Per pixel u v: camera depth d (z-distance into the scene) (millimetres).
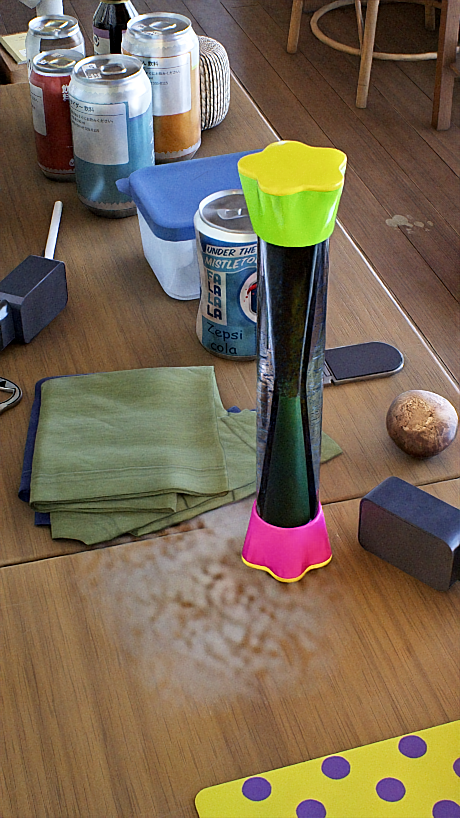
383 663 743
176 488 841
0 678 737
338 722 709
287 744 698
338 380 958
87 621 772
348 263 1100
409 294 2768
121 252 1119
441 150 3321
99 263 1105
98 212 1163
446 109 3381
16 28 4046
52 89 1162
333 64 3782
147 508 836
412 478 874
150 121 1130
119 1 1313
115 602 784
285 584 795
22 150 1282
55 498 840
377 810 661
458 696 723
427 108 3528
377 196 3124
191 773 683
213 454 873
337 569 805
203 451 877
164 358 990
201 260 957
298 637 760
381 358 979
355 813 660
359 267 1095
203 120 1294
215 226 924
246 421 912
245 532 831
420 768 682
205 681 734
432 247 2927
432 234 2974
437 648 752
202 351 997
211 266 943
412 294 2768
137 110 1107
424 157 3290
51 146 1197
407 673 737
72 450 875
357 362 975
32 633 765
